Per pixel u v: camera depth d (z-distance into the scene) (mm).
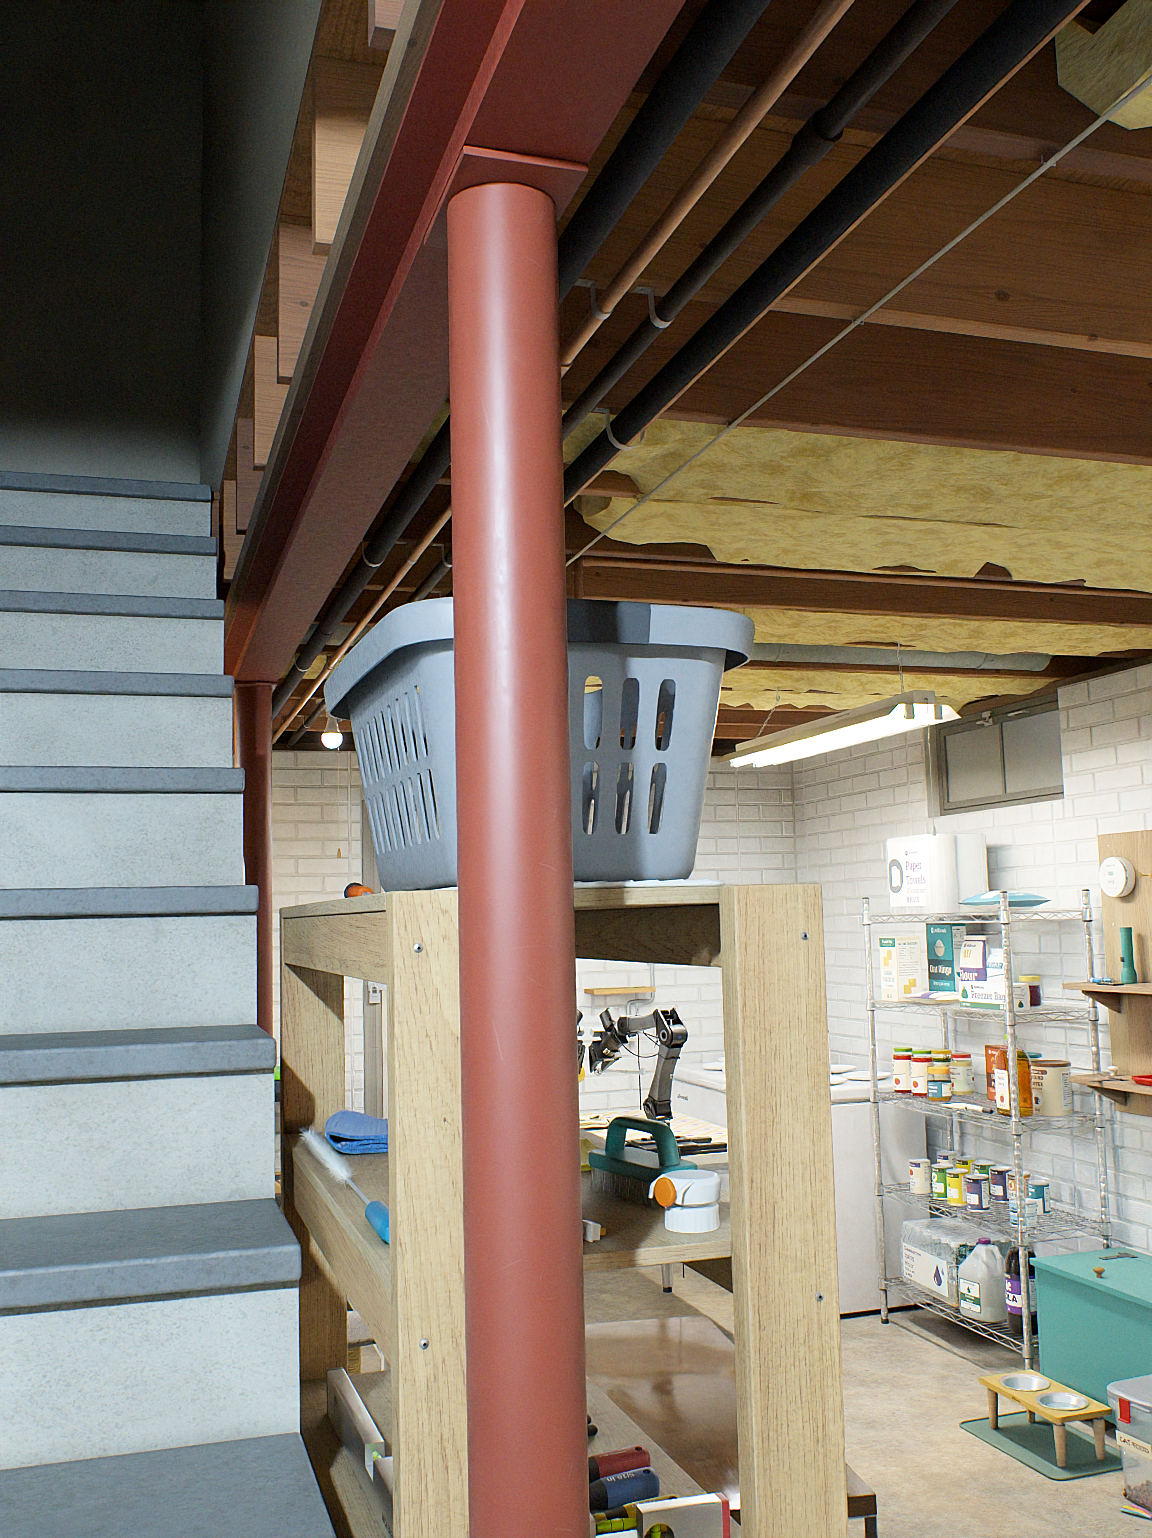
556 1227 1005
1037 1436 3912
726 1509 1353
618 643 1291
